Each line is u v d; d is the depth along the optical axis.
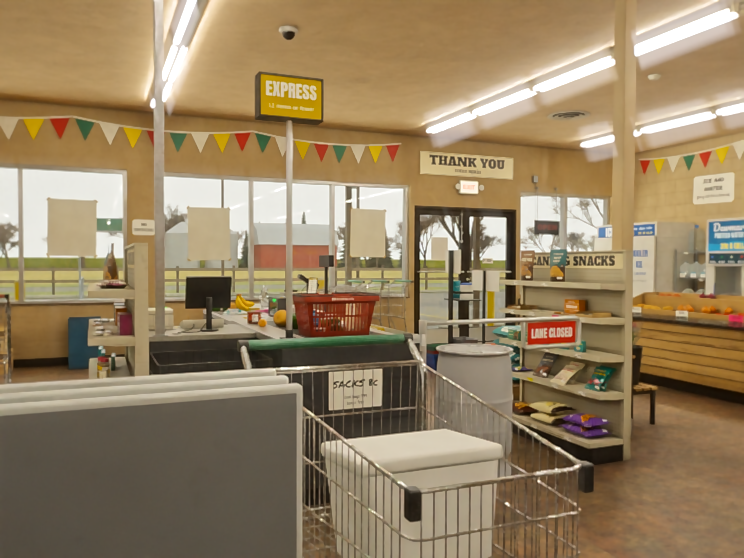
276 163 9.061
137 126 8.346
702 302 6.669
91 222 8.260
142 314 3.057
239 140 8.848
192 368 3.709
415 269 9.941
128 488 0.984
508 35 5.548
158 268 3.633
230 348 3.790
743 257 8.734
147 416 0.992
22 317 7.896
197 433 1.022
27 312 7.916
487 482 1.188
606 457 4.173
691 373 6.383
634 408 5.761
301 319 3.702
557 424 4.605
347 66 6.436
